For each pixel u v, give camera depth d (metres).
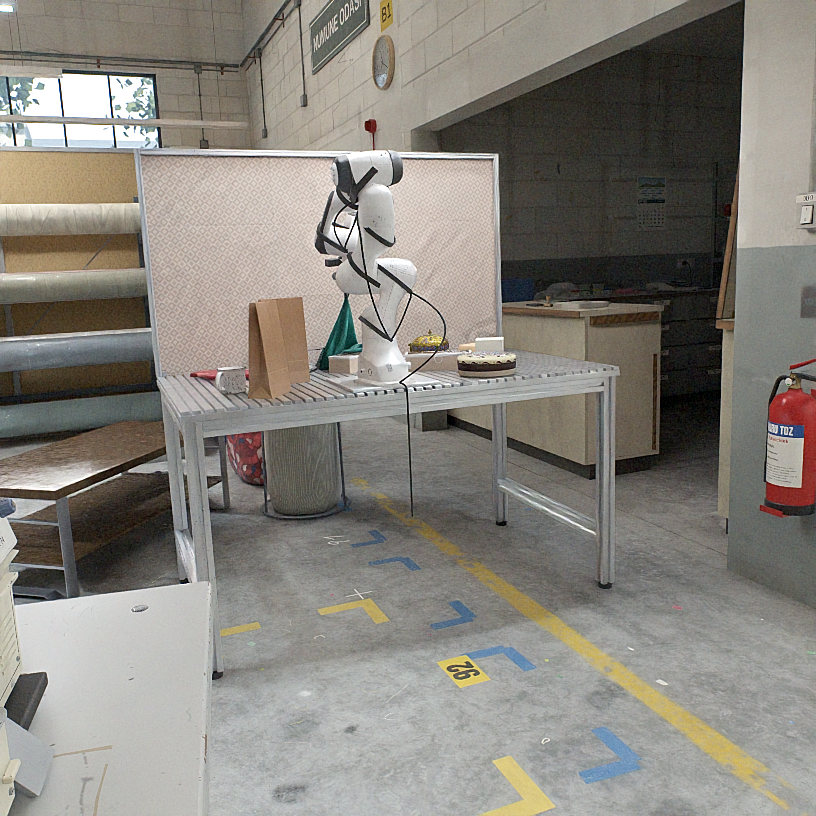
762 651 2.301
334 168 2.246
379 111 5.688
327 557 3.203
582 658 2.305
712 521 3.439
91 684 0.814
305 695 2.168
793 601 2.621
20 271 5.186
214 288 2.923
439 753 1.884
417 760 1.861
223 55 9.583
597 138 6.057
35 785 0.628
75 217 4.948
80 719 0.750
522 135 5.803
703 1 2.814
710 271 6.638
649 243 6.392
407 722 2.018
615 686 2.147
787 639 2.366
